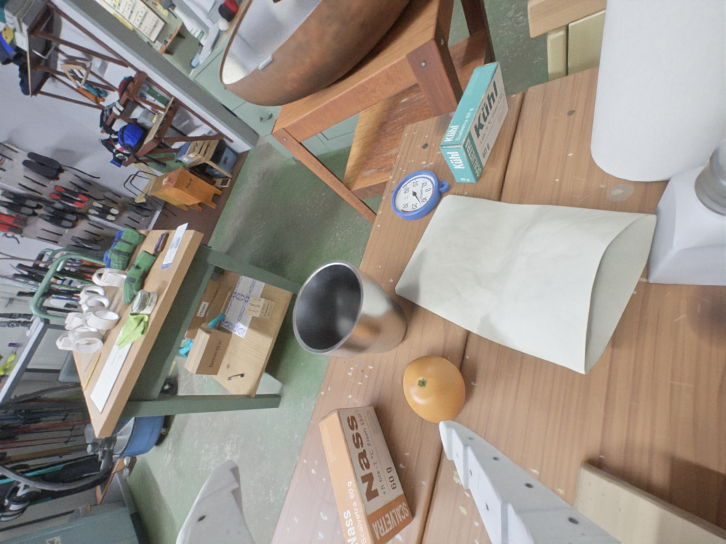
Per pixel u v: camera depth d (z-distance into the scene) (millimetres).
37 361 3923
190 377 2230
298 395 1483
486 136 269
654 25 125
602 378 178
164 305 1019
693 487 145
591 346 184
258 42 669
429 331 258
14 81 3410
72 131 3941
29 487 1894
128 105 3138
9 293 3665
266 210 2458
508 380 208
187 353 1966
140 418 1986
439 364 203
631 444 162
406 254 304
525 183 252
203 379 2104
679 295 171
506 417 201
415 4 644
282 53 542
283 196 2360
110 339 1215
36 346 2657
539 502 60
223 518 61
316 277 244
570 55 301
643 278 183
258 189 2714
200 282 1165
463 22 1737
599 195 215
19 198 3423
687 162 177
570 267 169
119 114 2742
